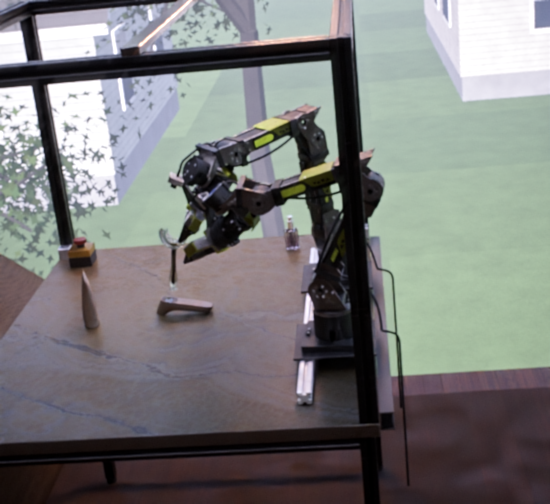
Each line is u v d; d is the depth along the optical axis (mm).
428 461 3436
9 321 3440
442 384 3922
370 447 2107
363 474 2130
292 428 2092
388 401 2160
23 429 2195
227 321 2619
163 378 2355
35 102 3043
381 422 2141
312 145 2550
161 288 2874
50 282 3003
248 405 2197
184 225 2427
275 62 1829
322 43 1811
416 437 3585
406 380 3980
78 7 2935
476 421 3646
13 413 2267
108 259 3139
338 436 2090
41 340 2621
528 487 3243
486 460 3408
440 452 3481
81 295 2883
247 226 2294
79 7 2935
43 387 2371
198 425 2138
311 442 2111
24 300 3604
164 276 2958
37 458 2178
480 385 3886
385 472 3400
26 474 3260
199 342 2517
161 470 3546
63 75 1864
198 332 2573
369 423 2078
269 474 3457
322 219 2622
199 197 2340
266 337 2506
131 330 2624
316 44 1813
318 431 2089
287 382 2277
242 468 3508
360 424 2078
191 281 2901
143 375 2379
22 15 2872
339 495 3303
